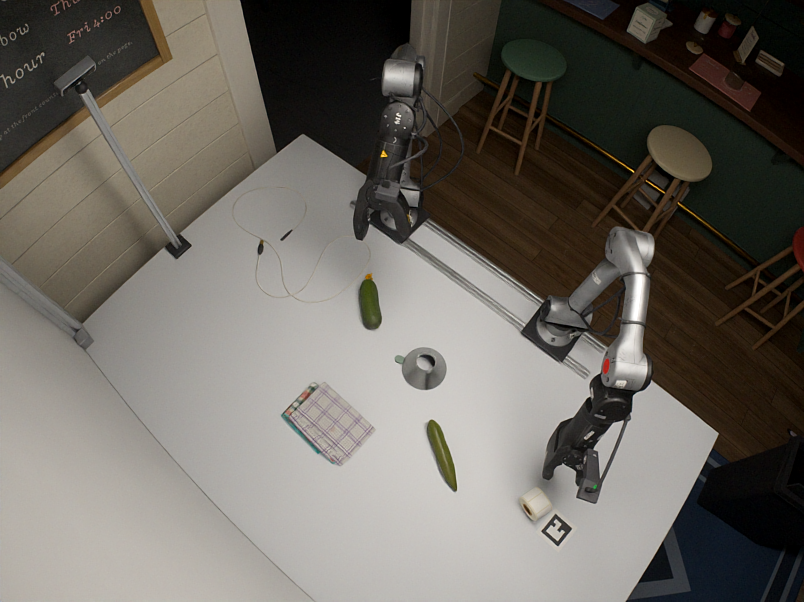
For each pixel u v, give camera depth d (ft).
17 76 2.684
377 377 3.955
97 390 3.249
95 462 2.085
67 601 1.019
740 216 7.099
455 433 3.771
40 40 2.661
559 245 7.705
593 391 2.639
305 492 3.537
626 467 3.663
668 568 5.548
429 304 4.254
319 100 9.028
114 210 4.312
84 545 1.350
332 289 4.292
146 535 1.888
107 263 4.644
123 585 1.347
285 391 3.878
